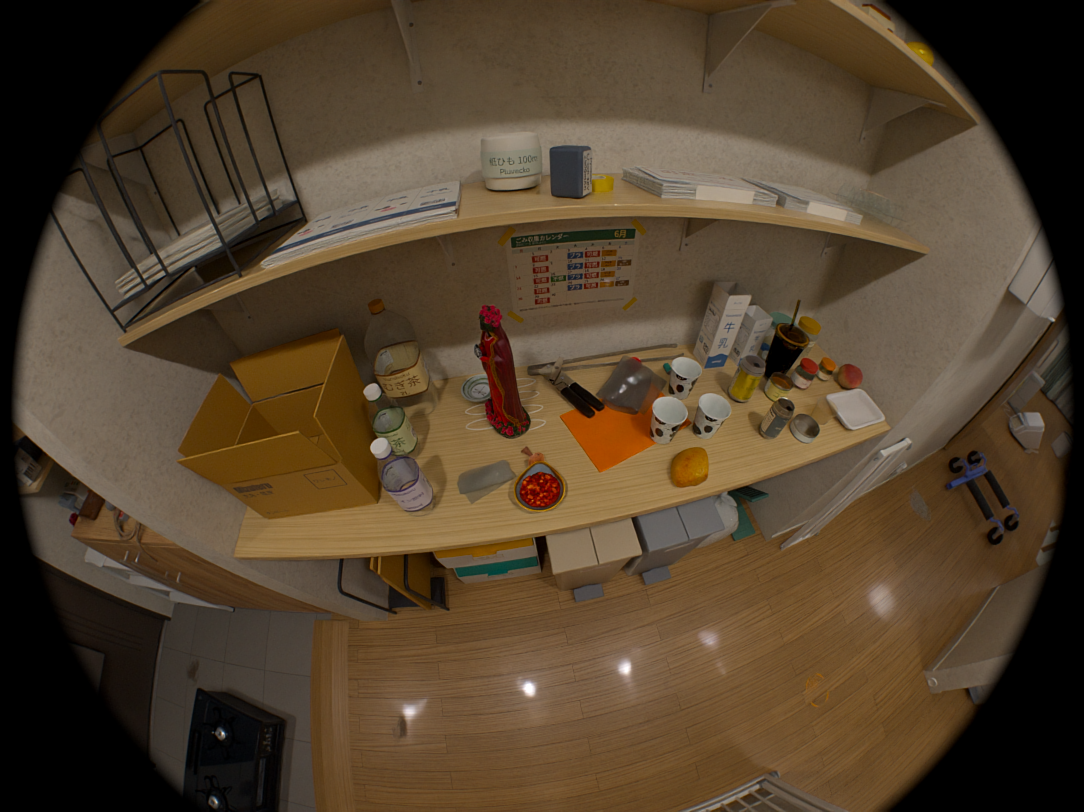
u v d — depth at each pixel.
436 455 0.708
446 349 0.807
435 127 0.440
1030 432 1.197
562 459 0.689
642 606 1.202
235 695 0.831
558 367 0.833
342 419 0.533
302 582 0.748
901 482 1.394
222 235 0.302
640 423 0.738
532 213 0.369
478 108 0.430
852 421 0.698
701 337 0.844
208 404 0.485
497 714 0.939
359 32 0.284
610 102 0.447
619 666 1.047
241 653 0.975
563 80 0.411
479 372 0.883
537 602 1.243
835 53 0.287
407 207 0.394
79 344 0.224
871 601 1.012
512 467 0.681
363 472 0.589
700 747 0.787
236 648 0.986
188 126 0.277
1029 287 0.238
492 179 0.431
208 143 0.318
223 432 0.514
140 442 0.347
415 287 0.667
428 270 0.645
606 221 0.630
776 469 0.633
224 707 0.674
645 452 0.689
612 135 0.495
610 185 0.427
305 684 0.943
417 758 0.800
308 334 0.683
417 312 0.713
